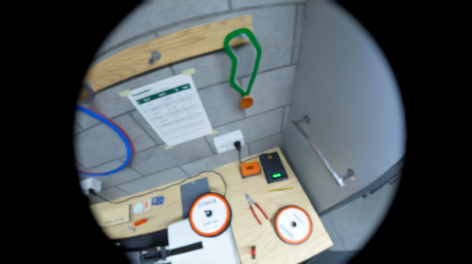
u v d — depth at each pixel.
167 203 0.800
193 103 0.518
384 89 0.256
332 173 0.431
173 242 0.547
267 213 0.715
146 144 0.592
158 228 0.717
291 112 0.698
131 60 0.340
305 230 0.612
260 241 0.641
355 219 1.290
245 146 0.832
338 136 0.443
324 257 0.965
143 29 0.310
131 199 0.831
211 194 0.620
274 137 0.854
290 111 0.704
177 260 0.503
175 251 0.524
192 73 0.436
